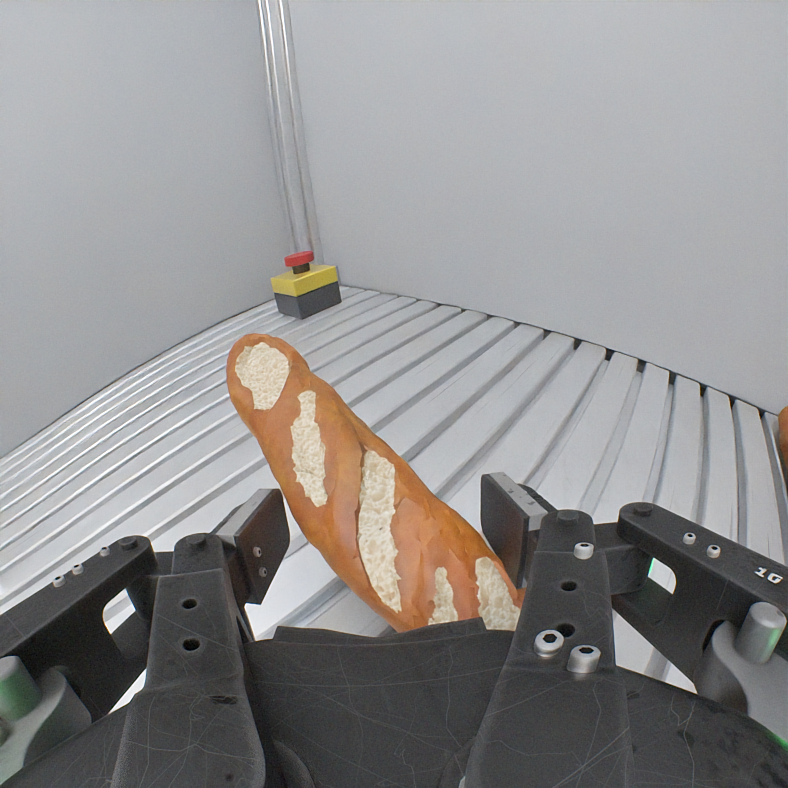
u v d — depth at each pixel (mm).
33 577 108
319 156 408
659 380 226
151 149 275
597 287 257
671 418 192
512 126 224
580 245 249
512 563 76
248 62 297
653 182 169
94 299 300
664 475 150
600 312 267
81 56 151
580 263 258
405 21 201
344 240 469
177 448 224
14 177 160
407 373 276
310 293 408
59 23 120
